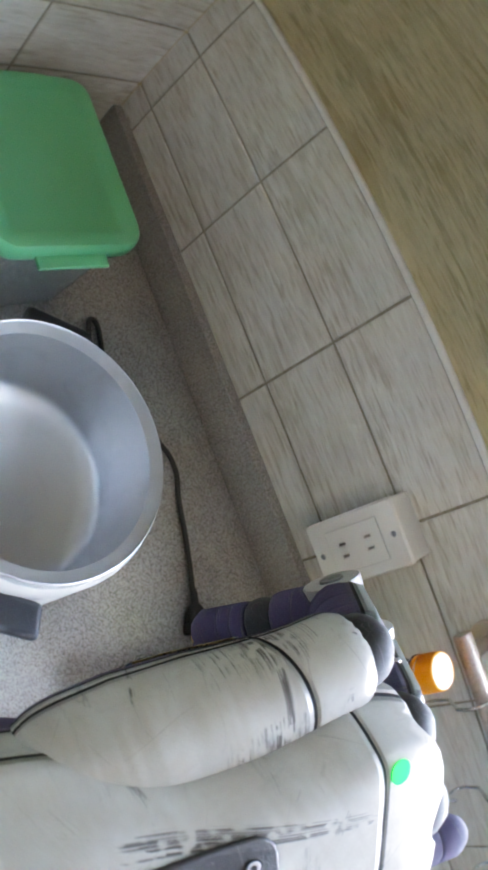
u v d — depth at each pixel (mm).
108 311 813
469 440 620
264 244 746
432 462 652
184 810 94
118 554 533
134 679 104
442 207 593
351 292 680
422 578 683
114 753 94
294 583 789
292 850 98
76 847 83
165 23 731
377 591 726
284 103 686
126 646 680
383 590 720
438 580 670
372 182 638
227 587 788
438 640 680
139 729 97
